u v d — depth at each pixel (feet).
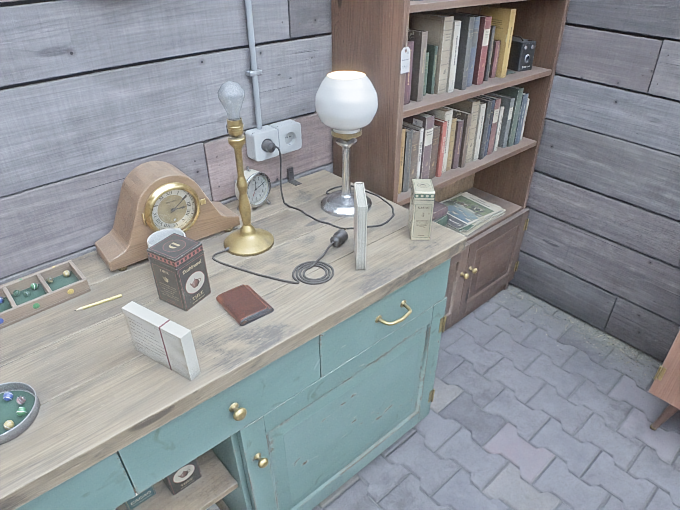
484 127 5.866
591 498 5.065
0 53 3.108
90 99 3.609
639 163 5.940
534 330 7.304
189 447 3.127
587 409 6.044
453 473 5.360
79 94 3.543
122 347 3.148
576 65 6.073
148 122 3.981
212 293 3.626
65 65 3.400
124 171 4.014
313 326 3.358
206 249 4.126
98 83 3.599
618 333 7.014
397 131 4.639
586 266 7.016
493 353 6.880
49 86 3.388
